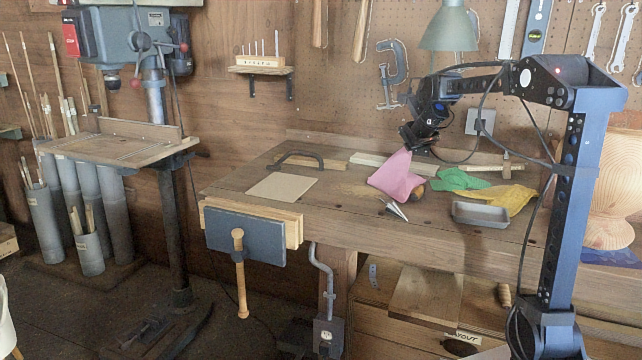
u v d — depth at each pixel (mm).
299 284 2045
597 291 873
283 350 1797
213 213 1125
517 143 1439
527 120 1380
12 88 2362
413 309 1107
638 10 1174
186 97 1915
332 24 1518
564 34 1260
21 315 2003
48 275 2306
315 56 1585
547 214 1099
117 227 2231
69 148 1429
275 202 1155
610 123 957
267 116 1785
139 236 2384
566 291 606
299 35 1580
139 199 2276
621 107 530
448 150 1479
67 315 2006
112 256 2396
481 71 1382
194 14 1749
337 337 1210
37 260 2354
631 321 1066
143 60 1536
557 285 601
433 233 1000
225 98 1835
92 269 2204
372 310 1185
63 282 2248
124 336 1809
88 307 2061
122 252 2289
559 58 587
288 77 1673
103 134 1593
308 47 1583
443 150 1486
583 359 615
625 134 809
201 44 1787
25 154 2528
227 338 1873
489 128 1396
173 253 1866
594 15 1216
